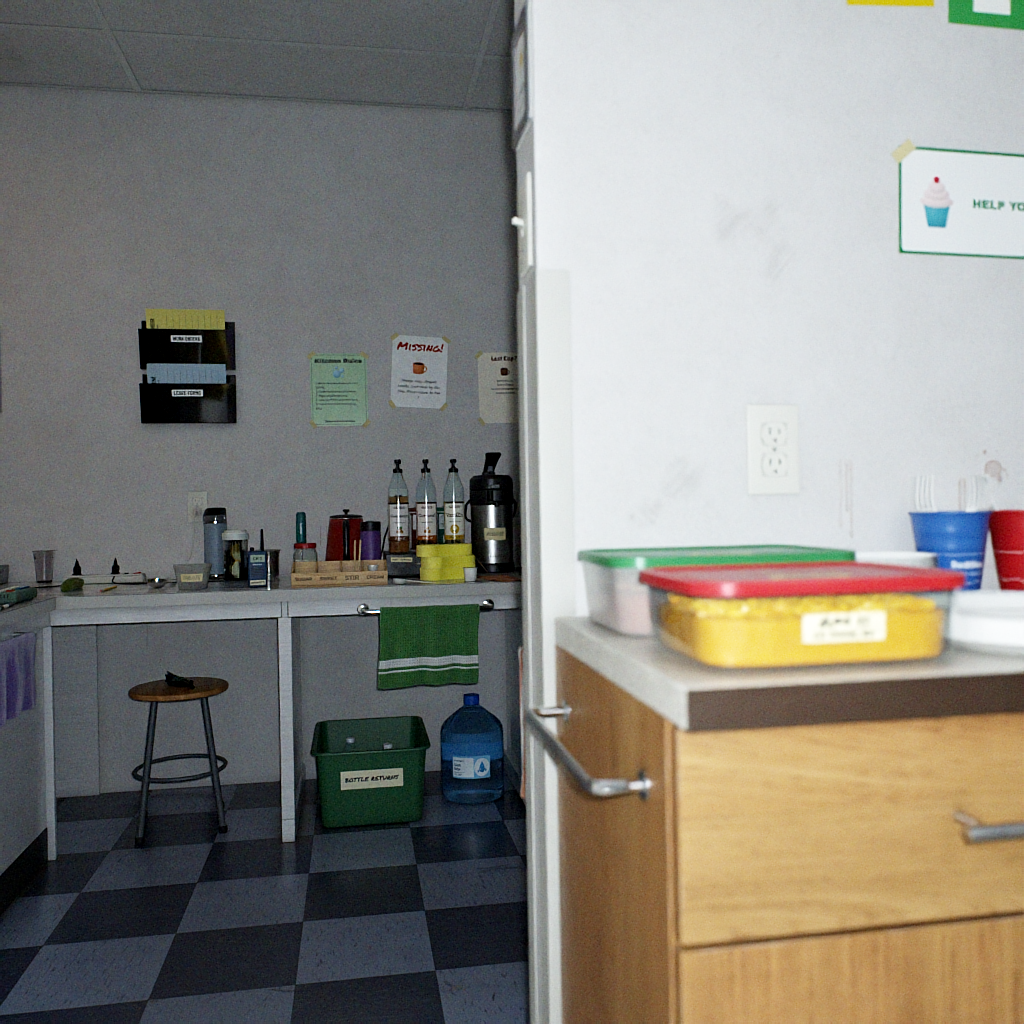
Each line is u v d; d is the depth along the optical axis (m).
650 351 1.120
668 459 1.124
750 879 0.694
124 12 2.828
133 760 3.360
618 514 1.113
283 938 2.184
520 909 2.318
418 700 3.536
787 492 1.144
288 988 1.956
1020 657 0.763
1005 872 0.730
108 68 3.184
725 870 0.690
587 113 1.107
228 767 3.417
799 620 0.715
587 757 0.946
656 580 0.788
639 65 1.118
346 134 3.492
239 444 3.425
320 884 2.494
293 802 2.818
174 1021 1.838
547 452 1.095
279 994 1.932
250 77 3.272
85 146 3.335
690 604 0.772
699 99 1.131
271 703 3.443
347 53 3.111
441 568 3.024
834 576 0.760
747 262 1.141
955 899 0.723
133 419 3.362
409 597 2.880
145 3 2.780
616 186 1.113
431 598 2.892
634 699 0.782
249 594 2.779
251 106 3.434
